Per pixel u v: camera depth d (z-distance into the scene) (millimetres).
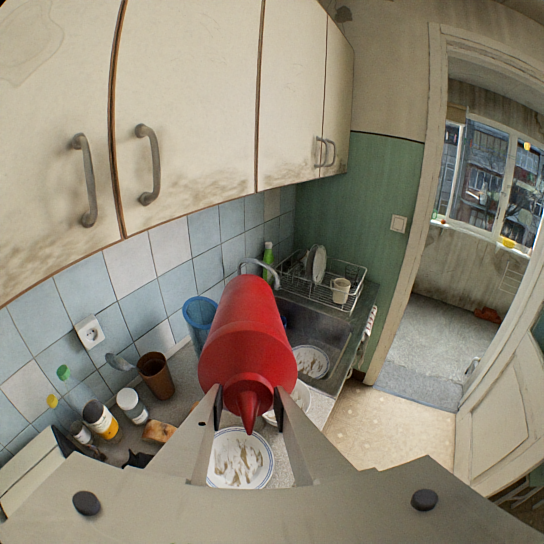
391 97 880
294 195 1344
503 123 1455
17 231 132
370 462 1131
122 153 234
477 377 1279
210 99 326
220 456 498
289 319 1175
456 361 1798
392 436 1273
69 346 418
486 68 1008
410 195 1045
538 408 493
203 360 160
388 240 1199
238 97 379
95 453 372
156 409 590
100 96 171
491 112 1487
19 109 82
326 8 760
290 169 637
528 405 582
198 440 77
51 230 175
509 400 752
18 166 111
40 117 113
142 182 278
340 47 688
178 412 598
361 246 1293
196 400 645
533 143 1315
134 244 565
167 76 240
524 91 938
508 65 474
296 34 442
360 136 1047
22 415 251
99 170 213
